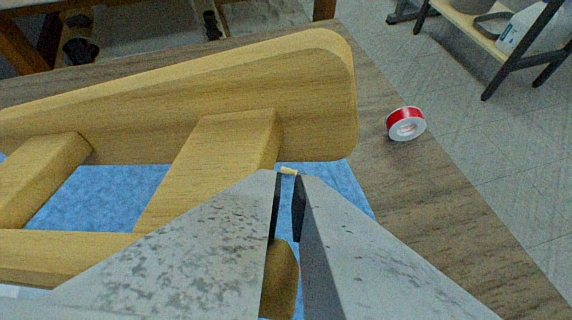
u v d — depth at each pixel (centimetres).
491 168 136.1
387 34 201.0
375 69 54.1
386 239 5.7
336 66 12.4
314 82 13.1
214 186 11.4
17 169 17.0
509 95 164.1
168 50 58.6
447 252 34.4
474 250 34.4
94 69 55.5
